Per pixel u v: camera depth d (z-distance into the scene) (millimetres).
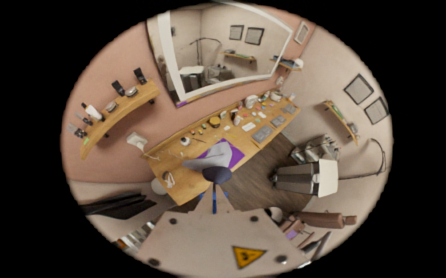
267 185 1297
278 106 952
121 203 293
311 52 354
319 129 1039
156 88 174
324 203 816
